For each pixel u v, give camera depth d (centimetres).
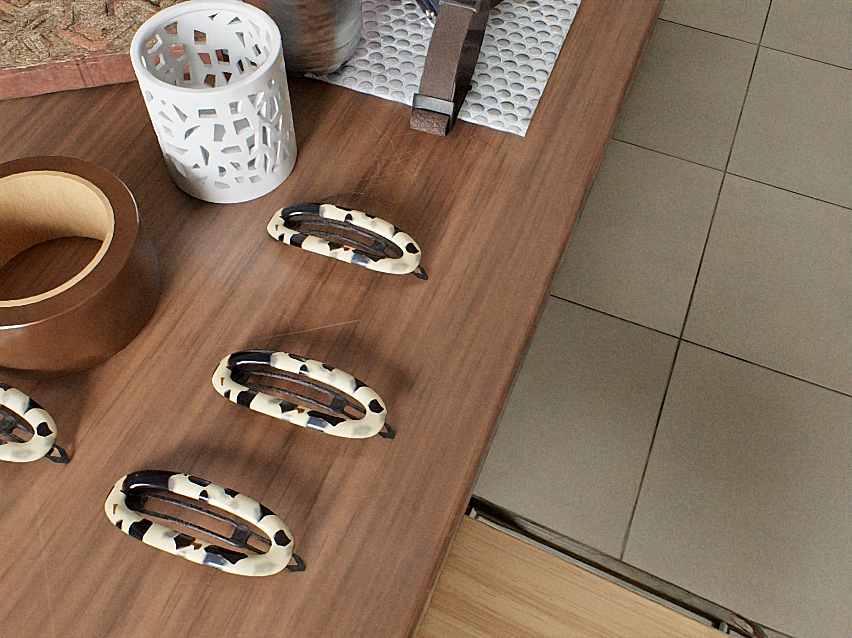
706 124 159.1
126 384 39.4
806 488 117.7
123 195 39.8
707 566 110.9
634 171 151.5
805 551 112.5
